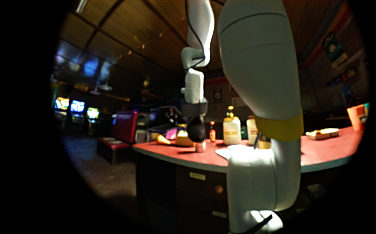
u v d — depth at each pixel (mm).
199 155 505
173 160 465
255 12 81
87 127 4018
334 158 229
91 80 3771
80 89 4618
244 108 2674
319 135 475
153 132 1871
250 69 89
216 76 3349
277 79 81
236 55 96
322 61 1675
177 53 2481
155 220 422
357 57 851
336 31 1136
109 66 2805
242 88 103
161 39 1999
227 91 3027
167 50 2349
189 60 343
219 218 306
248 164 123
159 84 4543
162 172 768
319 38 1612
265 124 102
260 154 136
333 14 1082
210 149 617
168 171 830
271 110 90
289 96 81
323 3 1117
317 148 365
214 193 360
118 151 1841
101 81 3938
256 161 124
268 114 95
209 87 3313
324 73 1672
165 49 2309
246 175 111
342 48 1101
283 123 85
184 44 2190
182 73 3556
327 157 255
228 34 100
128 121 2458
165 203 625
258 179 103
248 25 85
